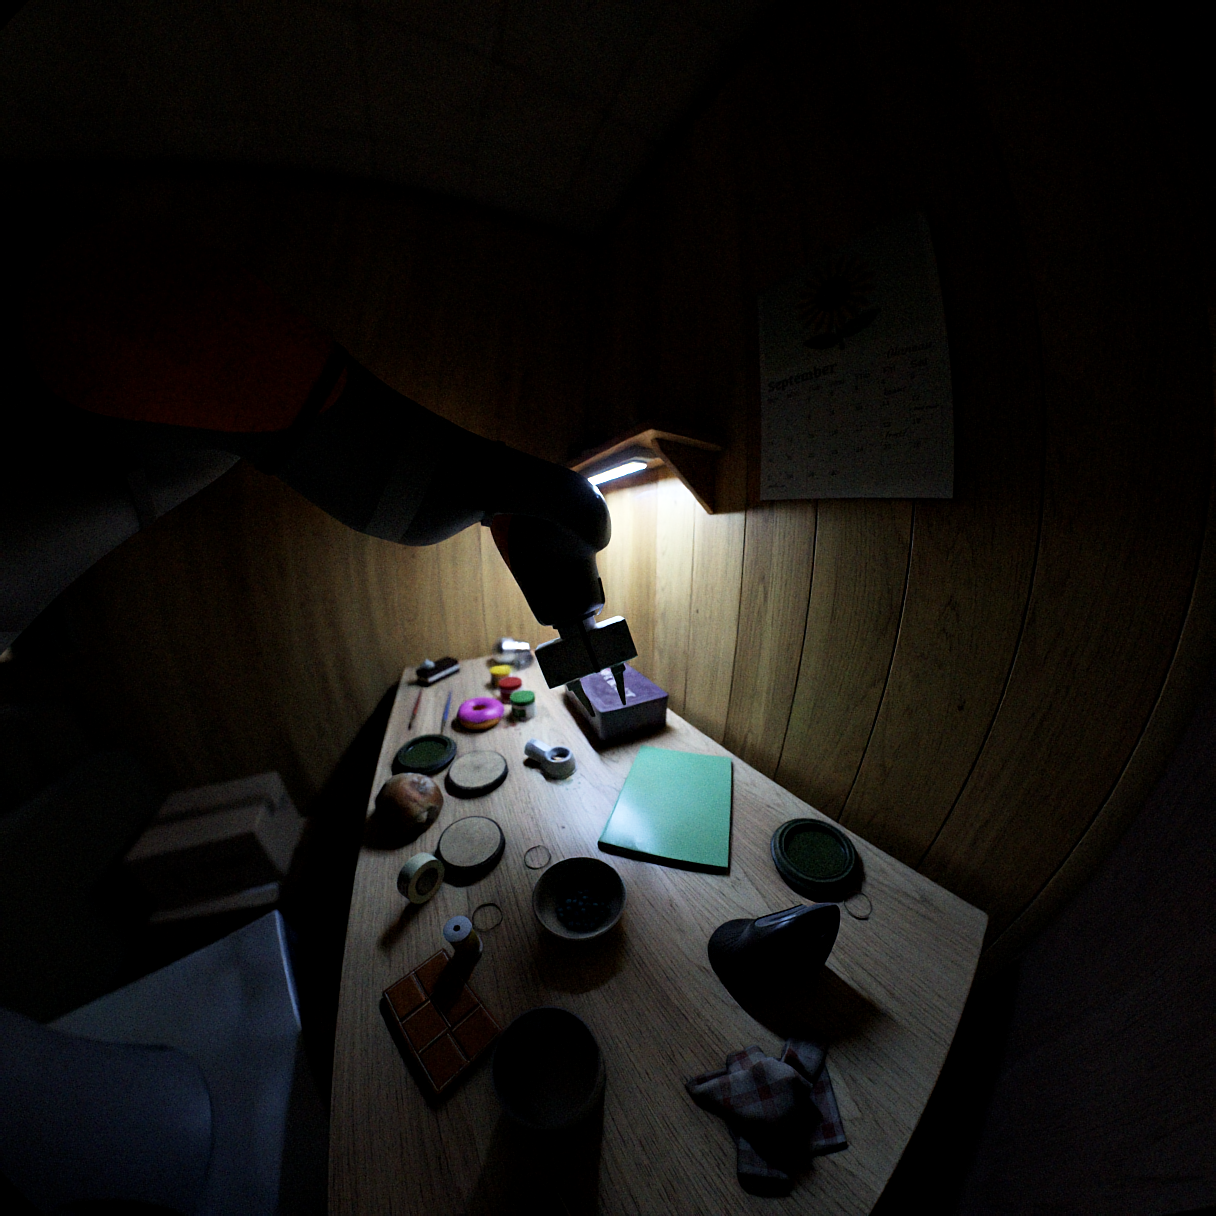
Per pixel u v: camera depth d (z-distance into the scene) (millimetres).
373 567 773
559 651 399
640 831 373
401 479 209
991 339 185
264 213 319
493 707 621
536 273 803
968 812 244
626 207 671
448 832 328
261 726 617
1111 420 120
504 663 915
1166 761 94
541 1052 127
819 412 372
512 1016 152
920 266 209
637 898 283
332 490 176
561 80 290
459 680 803
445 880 272
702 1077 114
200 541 470
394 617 831
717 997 176
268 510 572
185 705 473
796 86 203
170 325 52
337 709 757
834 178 240
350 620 756
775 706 503
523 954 208
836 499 382
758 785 466
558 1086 105
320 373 130
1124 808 115
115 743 331
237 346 82
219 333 72
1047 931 133
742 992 178
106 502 71
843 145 208
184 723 470
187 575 459
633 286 712
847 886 269
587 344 971
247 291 77
